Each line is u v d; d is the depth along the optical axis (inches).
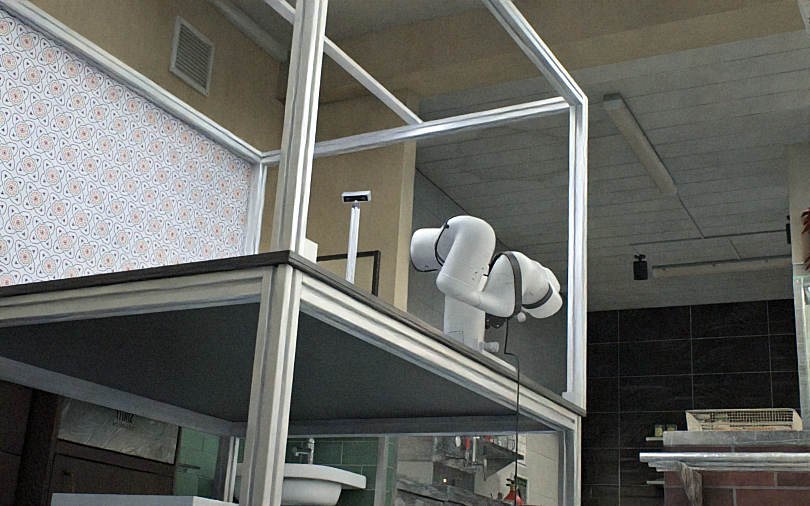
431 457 209.04
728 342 329.36
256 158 141.90
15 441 110.69
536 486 301.48
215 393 111.88
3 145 106.58
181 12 172.49
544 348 318.68
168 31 168.96
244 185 141.53
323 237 186.13
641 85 201.29
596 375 346.90
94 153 117.65
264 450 61.79
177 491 160.59
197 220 132.15
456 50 178.85
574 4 170.19
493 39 175.82
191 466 159.88
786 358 319.49
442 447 212.60
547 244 292.91
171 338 88.01
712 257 293.34
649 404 335.33
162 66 166.78
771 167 232.90
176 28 170.00
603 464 336.51
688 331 336.54
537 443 305.50
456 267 84.52
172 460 129.44
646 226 273.81
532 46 107.78
